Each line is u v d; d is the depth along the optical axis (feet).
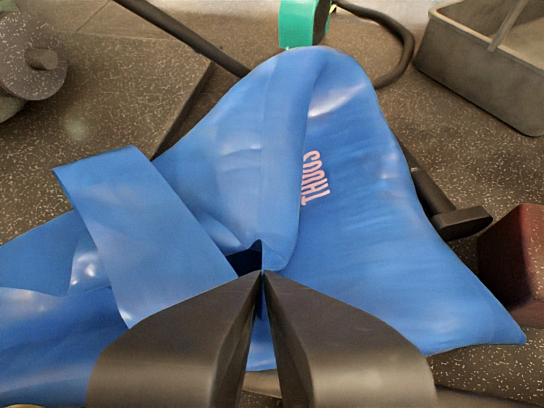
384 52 1.182
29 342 0.608
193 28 1.304
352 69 0.880
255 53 1.201
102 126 0.960
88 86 1.063
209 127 0.727
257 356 0.461
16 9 0.886
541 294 0.526
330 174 0.809
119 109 0.998
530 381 0.611
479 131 0.959
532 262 0.556
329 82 0.888
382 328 0.255
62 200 0.819
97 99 1.026
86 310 0.670
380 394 0.206
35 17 0.761
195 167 0.716
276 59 0.778
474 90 0.986
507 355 0.636
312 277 0.594
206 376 0.207
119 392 0.204
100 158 0.681
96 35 1.226
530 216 0.603
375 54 1.177
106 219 0.587
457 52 0.965
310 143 0.898
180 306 0.304
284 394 0.320
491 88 0.941
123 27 1.323
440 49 1.003
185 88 1.043
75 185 0.619
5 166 0.886
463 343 0.507
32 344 0.598
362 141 0.834
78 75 1.096
